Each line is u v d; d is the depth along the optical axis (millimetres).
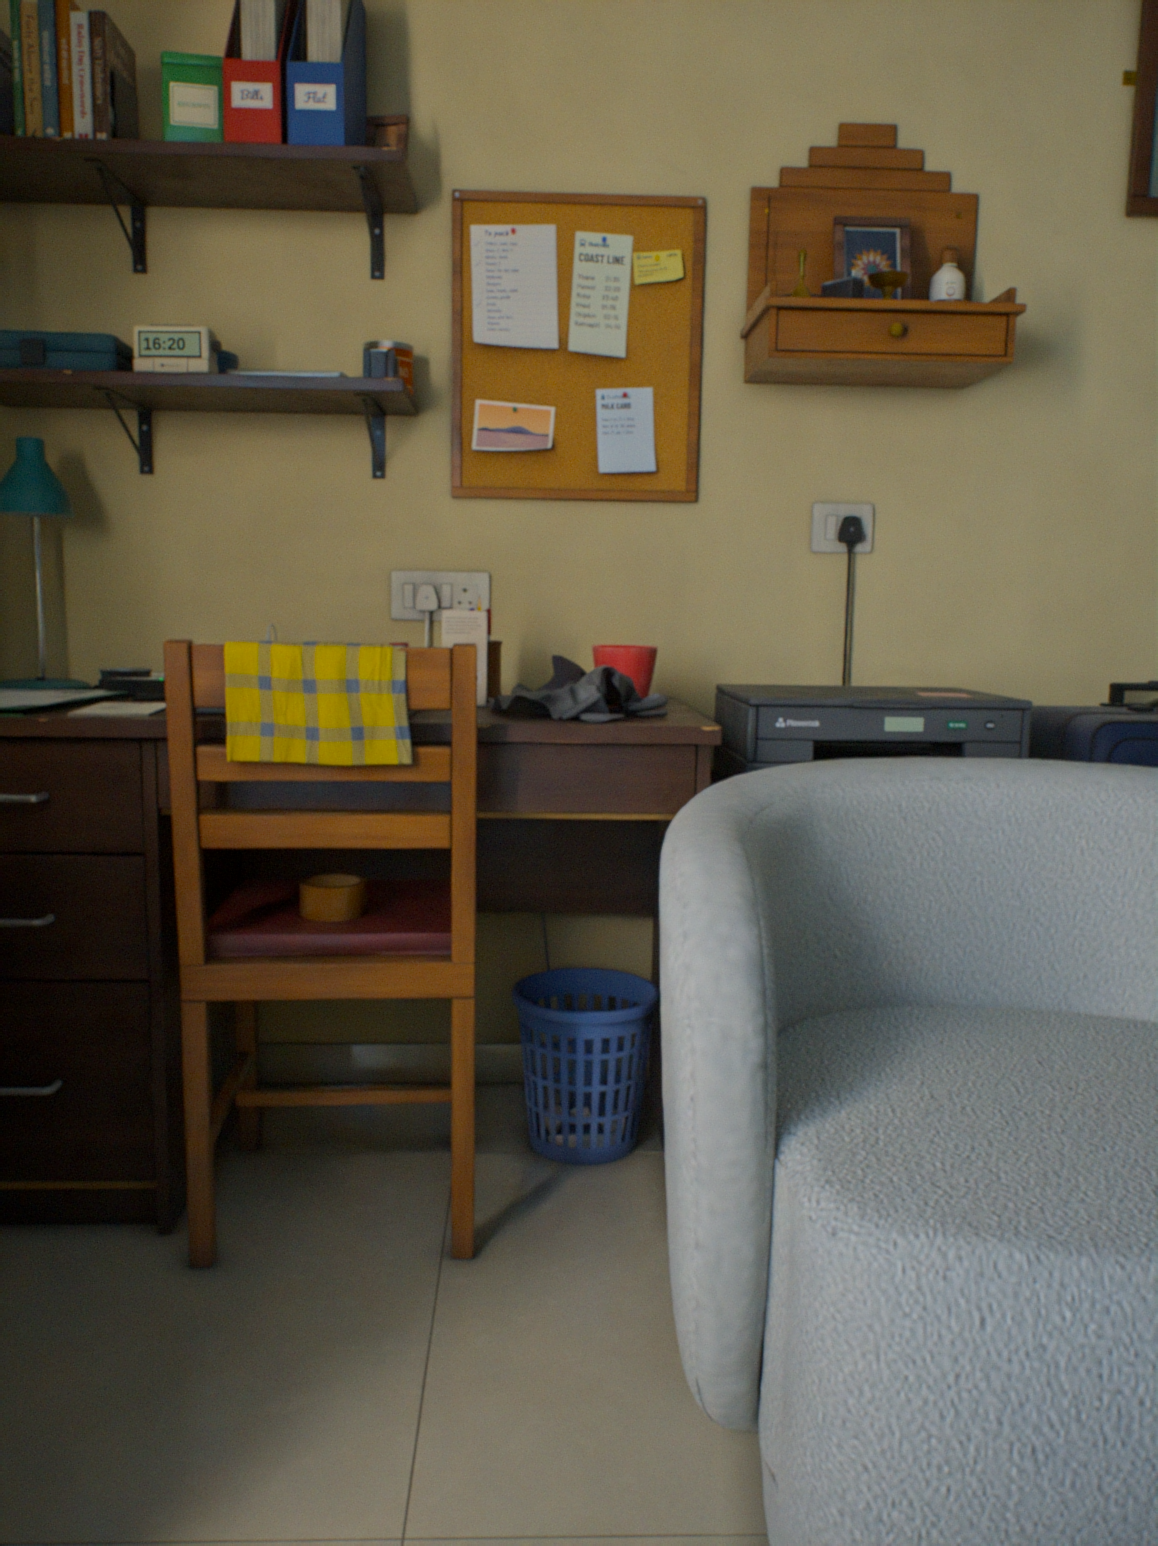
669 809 1662
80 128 1856
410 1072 2288
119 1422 1328
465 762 1548
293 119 1822
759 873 1207
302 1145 2018
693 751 1652
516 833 2142
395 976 1604
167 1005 1695
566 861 2152
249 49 1816
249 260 2078
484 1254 1686
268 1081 2280
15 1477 1242
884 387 2147
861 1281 947
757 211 2085
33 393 1954
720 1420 1187
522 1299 1578
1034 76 2082
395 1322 1522
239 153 1821
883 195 2089
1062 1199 988
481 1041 2292
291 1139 2040
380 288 2092
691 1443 1309
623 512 2161
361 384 1875
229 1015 2050
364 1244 1708
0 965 1659
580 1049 1914
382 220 2074
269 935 1622
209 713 1665
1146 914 1450
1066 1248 922
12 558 2134
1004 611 2211
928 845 1482
